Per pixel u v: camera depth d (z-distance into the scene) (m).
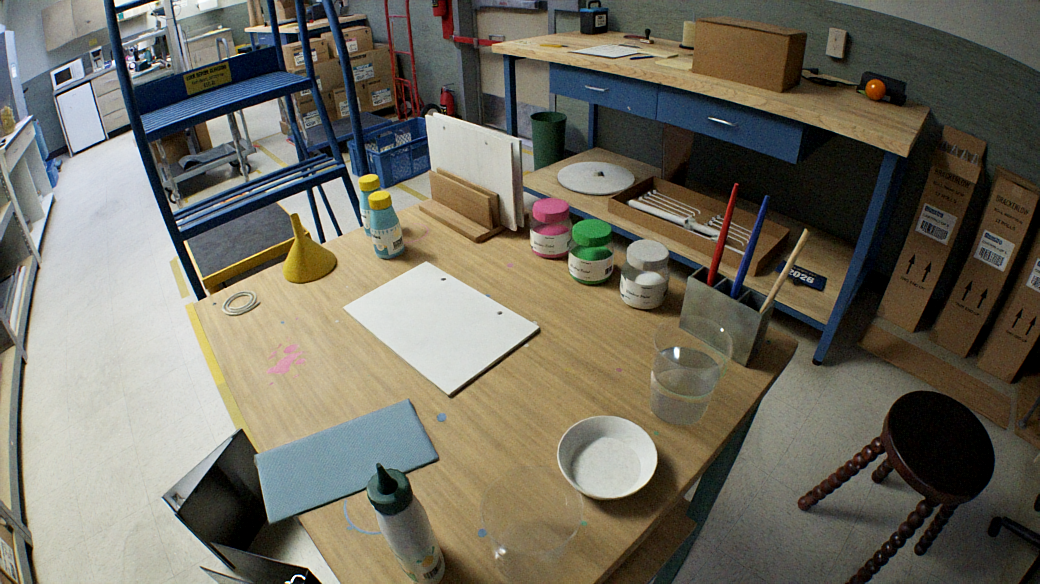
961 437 0.850
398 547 0.318
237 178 3.359
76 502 1.172
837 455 1.357
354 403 0.531
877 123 1.264
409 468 0.459
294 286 0.717
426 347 0.598
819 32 1.754
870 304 1.960
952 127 1.489
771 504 1.252
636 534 0.398
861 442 1.384
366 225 0.816
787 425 1.478
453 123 0.809
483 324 0.631
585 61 1.864
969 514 1.075
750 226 2.126
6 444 1.165
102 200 3.298
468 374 0.560
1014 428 1.287
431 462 0.468
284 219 2.110
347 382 0.557
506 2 3.094
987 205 1.379
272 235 1.994
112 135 5.032
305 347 0.606
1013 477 1.124
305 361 0.585
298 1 1.235
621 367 0.568
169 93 1.307
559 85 2.070
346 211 2.800
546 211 0.724
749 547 1.153
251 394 0.538
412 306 0.664
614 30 2.524
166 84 1.287
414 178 3.139
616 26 2.502
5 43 2.424
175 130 1.126
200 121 1.168
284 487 0.434
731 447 0.689
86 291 2.209
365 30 3.778
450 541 0.398
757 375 0.545
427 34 3.760
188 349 1.839
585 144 3.060
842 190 1.983
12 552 0.799
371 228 0.747
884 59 1.596
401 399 0.536
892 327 1.825
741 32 1.470
